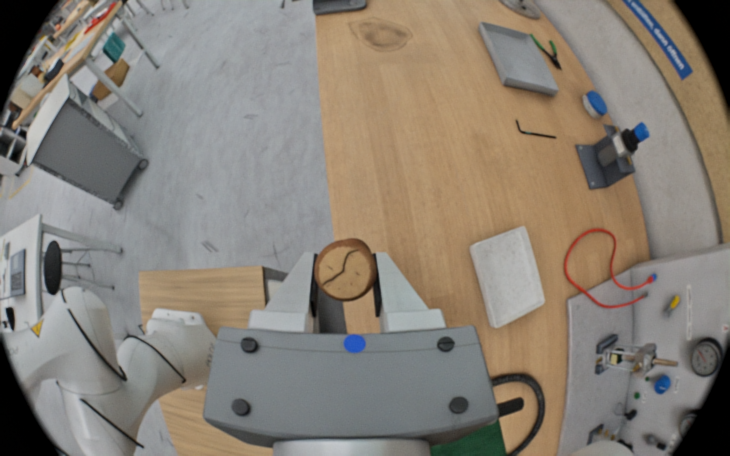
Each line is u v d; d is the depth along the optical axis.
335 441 0.062
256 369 0.082
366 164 0.442
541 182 0.441
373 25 0.517
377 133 0.454
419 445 0.068
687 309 0.209
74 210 1.354
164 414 0.453
